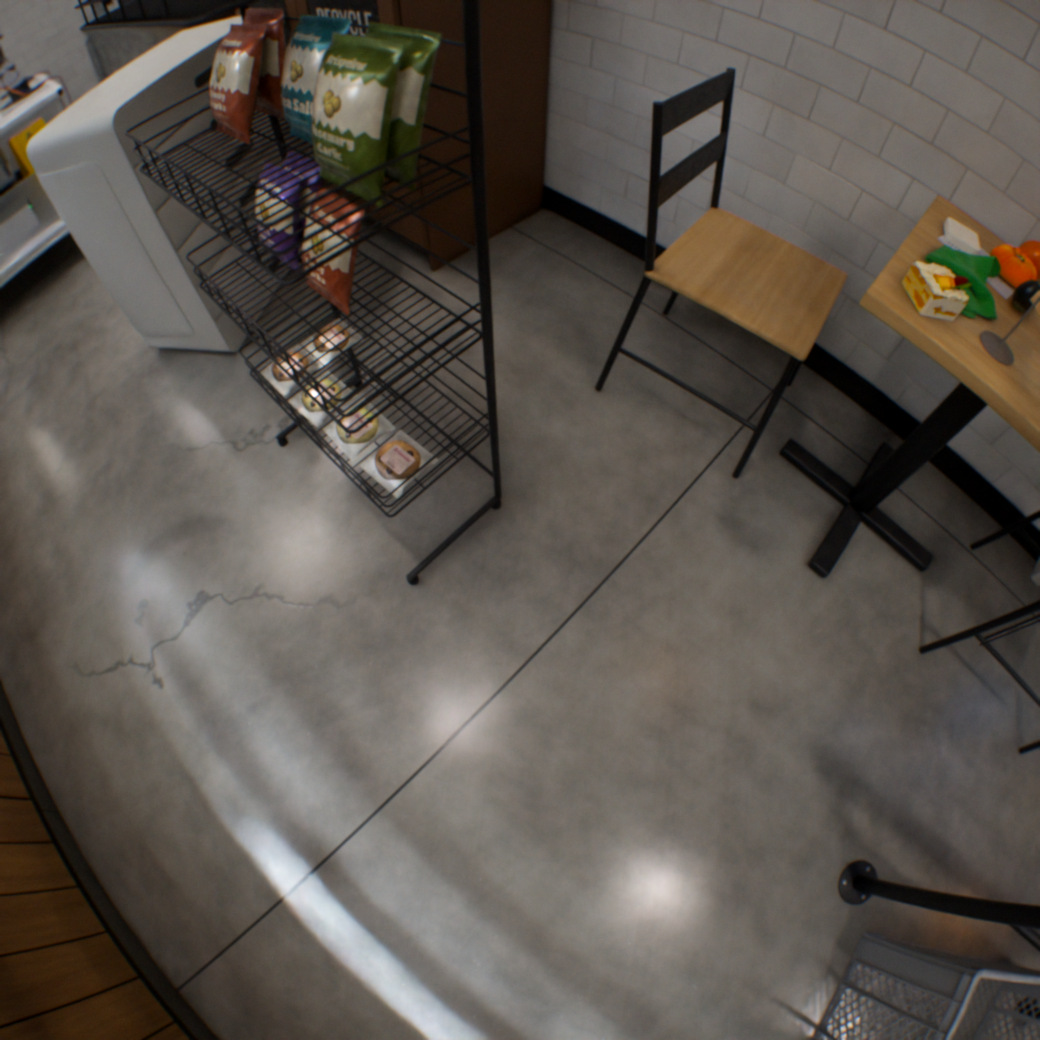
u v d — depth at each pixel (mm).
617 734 1117
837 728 1117
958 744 1085
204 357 1571
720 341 1633
